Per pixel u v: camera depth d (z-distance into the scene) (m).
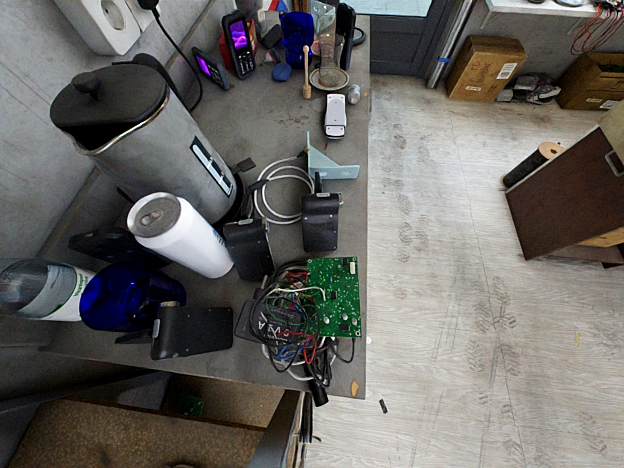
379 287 1.243
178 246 0.240
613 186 0.924
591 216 0.993
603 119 0.955
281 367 0.311
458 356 1.095
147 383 0.548
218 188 0.343
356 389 0.299
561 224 1.119
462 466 0.922
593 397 1.017
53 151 0.322
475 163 1.619
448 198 1.492
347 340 0.325
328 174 0.433
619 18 1.323
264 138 0.501
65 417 0.320
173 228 0.226
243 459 0.300
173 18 0.521
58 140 0.327
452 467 0.921
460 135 1.742
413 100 1.925
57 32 0.311
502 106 1.886
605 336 1.126
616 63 1.752
